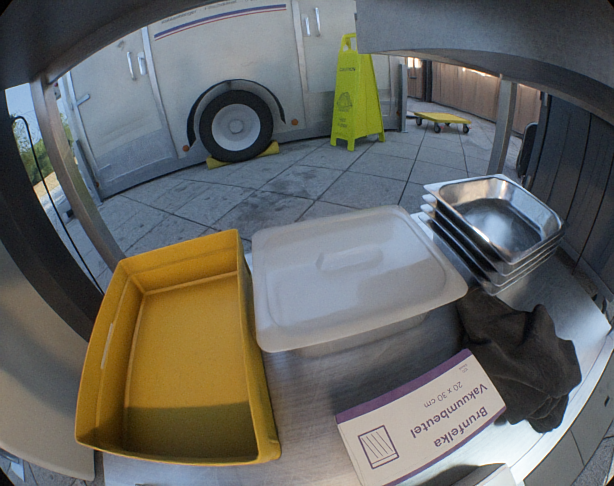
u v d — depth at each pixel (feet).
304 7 4.213
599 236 1.255
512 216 1.526
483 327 1.048
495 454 0.557
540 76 0.610
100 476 0.754
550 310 1.060
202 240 1.482
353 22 4.701
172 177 6.064
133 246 3.573
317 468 0.725
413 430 0.664
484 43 0.387
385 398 0.795
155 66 4.194
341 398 0.996
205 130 5.148
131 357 1.156
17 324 0.722
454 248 1.427
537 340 0.804
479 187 1.655
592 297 1.427
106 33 0.585
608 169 0.950
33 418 0.461
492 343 0.891
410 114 9.208
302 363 1.169
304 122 6.435
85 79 3.427
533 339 0.816
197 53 4.387
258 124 5.498
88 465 0.702
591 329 0.783
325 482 0.665
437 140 6.390
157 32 3.578
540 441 0.475
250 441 0.827
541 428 0.517
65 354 1.200
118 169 5.518
